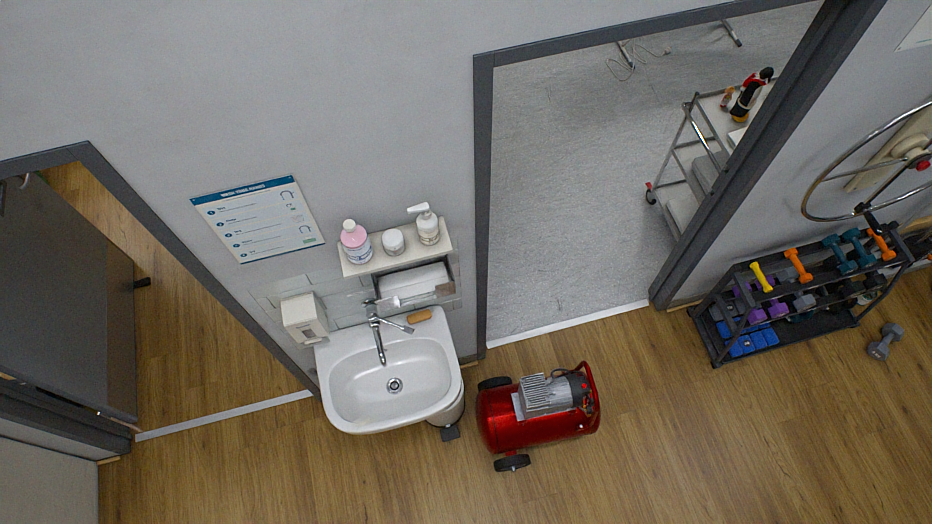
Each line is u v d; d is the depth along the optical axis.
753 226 2.519
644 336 3.160
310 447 2.933
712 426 2.946
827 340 3.132
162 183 1.321
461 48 1.212
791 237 2.774
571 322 3.199
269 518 2.790
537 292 3.283
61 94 1.047
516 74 3.990
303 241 1.679
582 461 2.884
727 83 3.930
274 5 1.012
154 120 1.159
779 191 2.271
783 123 1.850
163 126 1.178
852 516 2.748
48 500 2.483
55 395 2.843
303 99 1.218
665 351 3.122
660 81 3.945
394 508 2.803
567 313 3.225
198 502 2.825
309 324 1.940
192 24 1.000
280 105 1.215
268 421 2.992
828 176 2.068
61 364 2.477
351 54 1.150
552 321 3.206
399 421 2.126
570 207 3.521
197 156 1.278
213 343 3.181
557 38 1.254
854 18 1.484
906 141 2.087
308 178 1.446
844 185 2.394
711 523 2.749
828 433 2.919
